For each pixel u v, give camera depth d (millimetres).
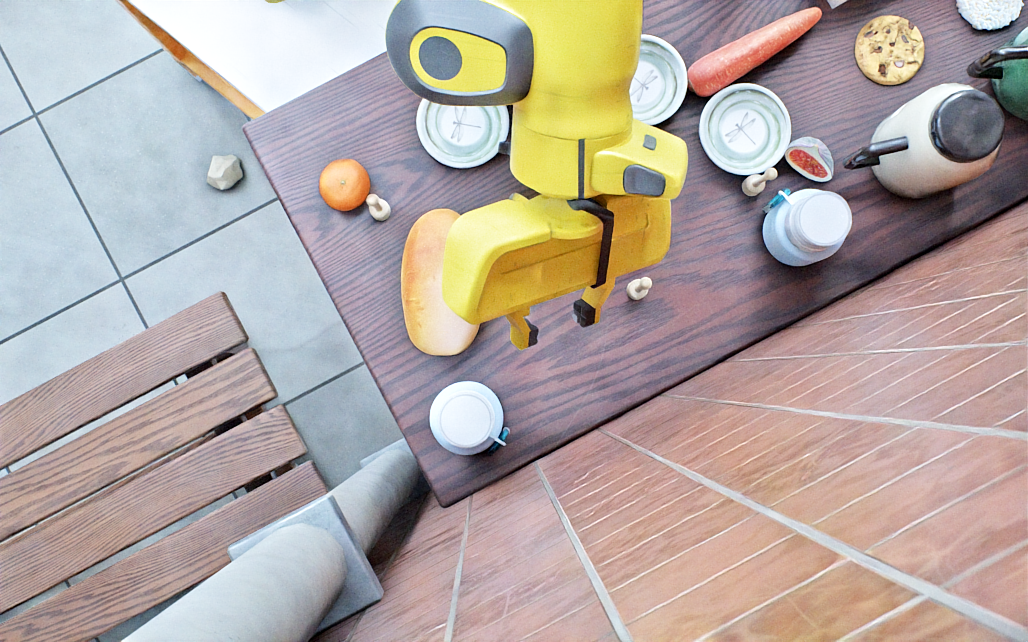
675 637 457
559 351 1515
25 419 1887
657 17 1528
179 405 1892
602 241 1096
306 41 1625
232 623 618
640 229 1134
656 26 1527
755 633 413
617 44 984
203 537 1888
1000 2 1523
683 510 695
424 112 1500
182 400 1892
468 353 1513
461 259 1055
